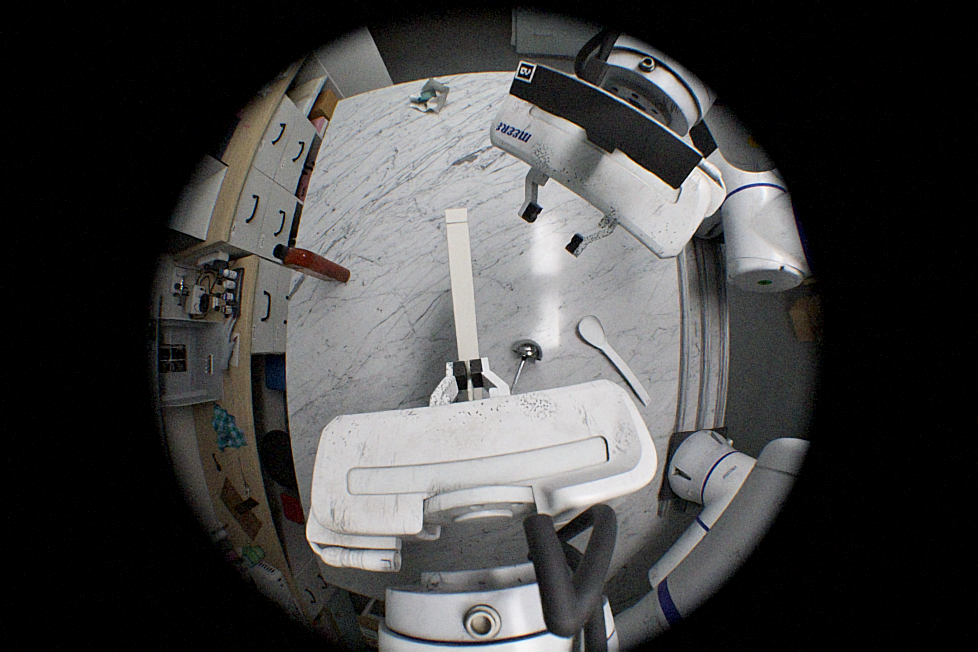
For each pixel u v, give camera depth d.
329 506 0.099
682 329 0.523
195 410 0.841
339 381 0.602
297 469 0.615
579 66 0.107
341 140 0.620
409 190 0.594
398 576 0.585
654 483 0.530
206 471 0.836
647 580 0.519
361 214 0.605
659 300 0.538
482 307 0.573
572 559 0.068
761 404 1.291
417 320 0.586
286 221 0.994
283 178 0.901
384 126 0.607
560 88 0.100
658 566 0.344
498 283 0.571
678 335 0.532
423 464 0.119
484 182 0.577
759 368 1.300
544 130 0.163
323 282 0.611
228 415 0.807
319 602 0.942
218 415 0.775
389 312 0.592
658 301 0.538
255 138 0.650
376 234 0.599
